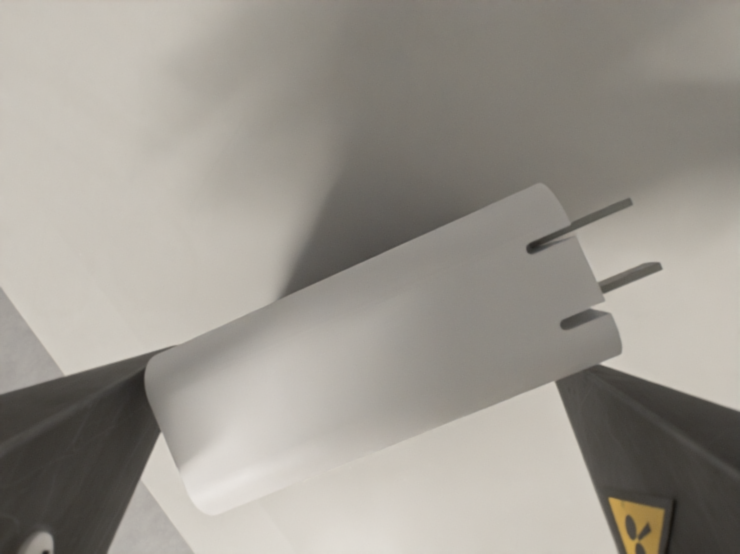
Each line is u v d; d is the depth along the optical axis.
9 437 0.056
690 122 0.140
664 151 0.141
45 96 0.164
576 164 0.144
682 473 0.060
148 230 0.161
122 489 0.079
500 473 0.148
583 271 0.073
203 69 0.157
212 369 0.081
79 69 0.163
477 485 0.149
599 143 0.143
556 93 0.144
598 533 0.145
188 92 0.158
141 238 0.161
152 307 0.161
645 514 0.068
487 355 0.075
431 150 0.149
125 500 0.080
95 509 0.072
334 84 0.152
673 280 0.141
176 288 0.160
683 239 0.141
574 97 0.143
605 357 0.076
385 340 0.077
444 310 0.076
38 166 0.165
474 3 0.146
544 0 0.144
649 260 0.142
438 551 0.151
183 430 0.082
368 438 0.079
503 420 0.148
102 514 0.074
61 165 0.164
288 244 0.155
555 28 0.144
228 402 0.081
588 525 0.146
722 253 0.139
